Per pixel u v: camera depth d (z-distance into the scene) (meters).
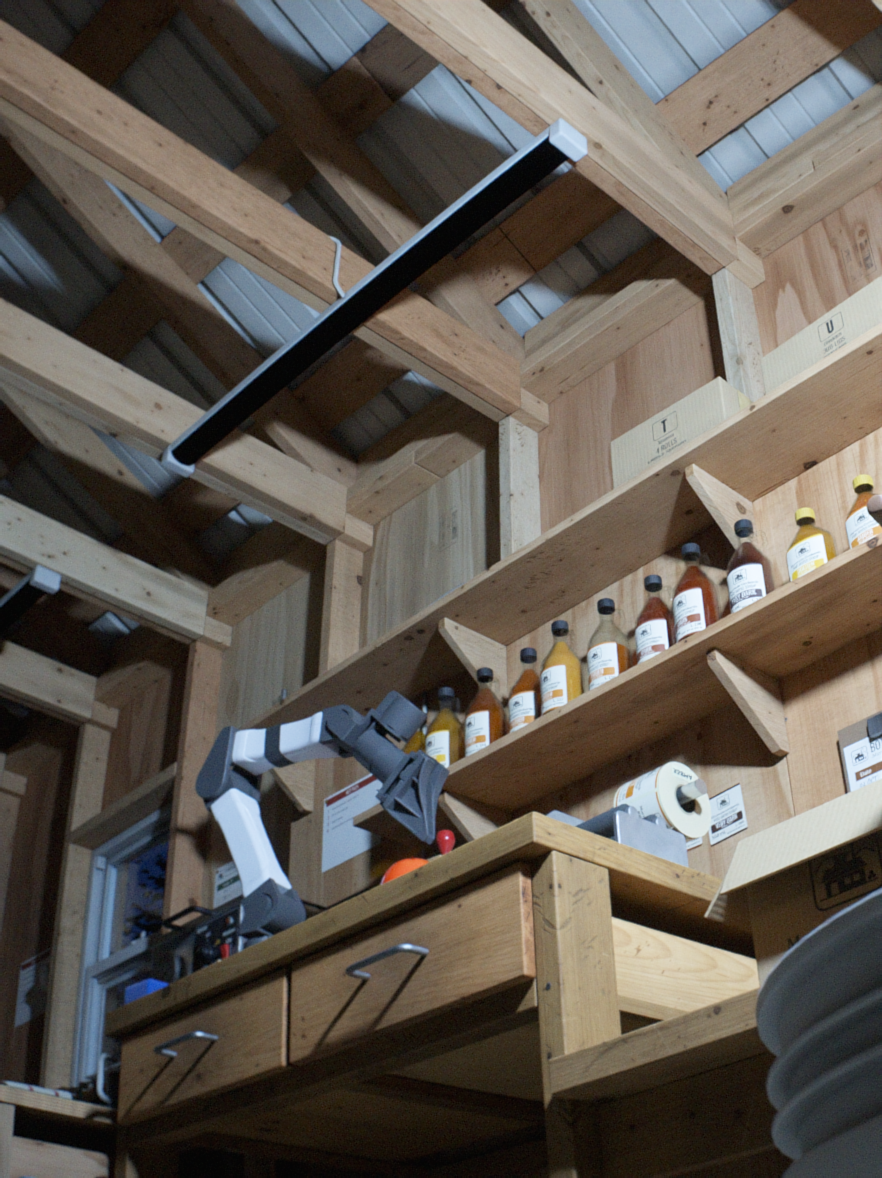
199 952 2.275
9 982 3.792
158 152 2.458
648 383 2.969
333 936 1.659
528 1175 2.131
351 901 1.659
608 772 2.404
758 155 3.013
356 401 3.455
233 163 3.195
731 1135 1.263
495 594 2.584
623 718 2.282
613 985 1.490
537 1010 1.444
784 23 2.795
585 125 2.510
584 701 2.228
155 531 3.680
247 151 3.173
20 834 4.126
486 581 2.547
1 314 2.745
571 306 3.214
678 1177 1.956
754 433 2.311
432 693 2.823
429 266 2.657
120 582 3.458
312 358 2.802
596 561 2.541
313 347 2.777
